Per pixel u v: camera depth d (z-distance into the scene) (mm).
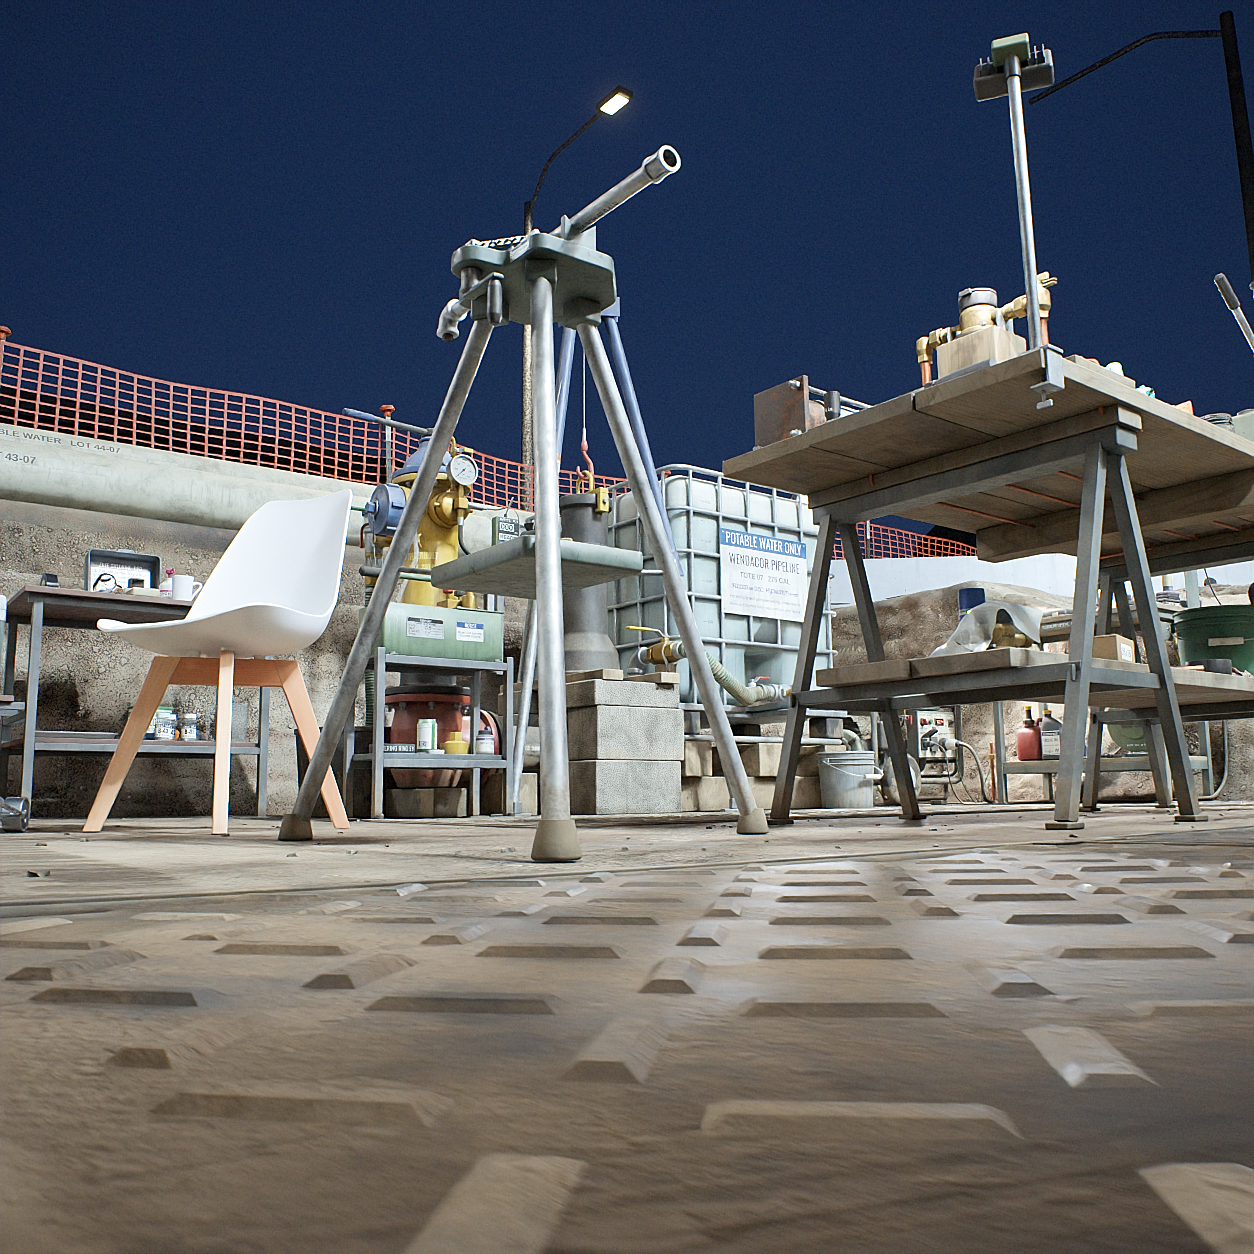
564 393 4268
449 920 619
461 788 3718
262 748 3990
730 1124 226
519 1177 193
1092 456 2177
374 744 3291
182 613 3876
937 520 3090
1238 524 3160
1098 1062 268
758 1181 196
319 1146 217
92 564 4232
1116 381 2139
